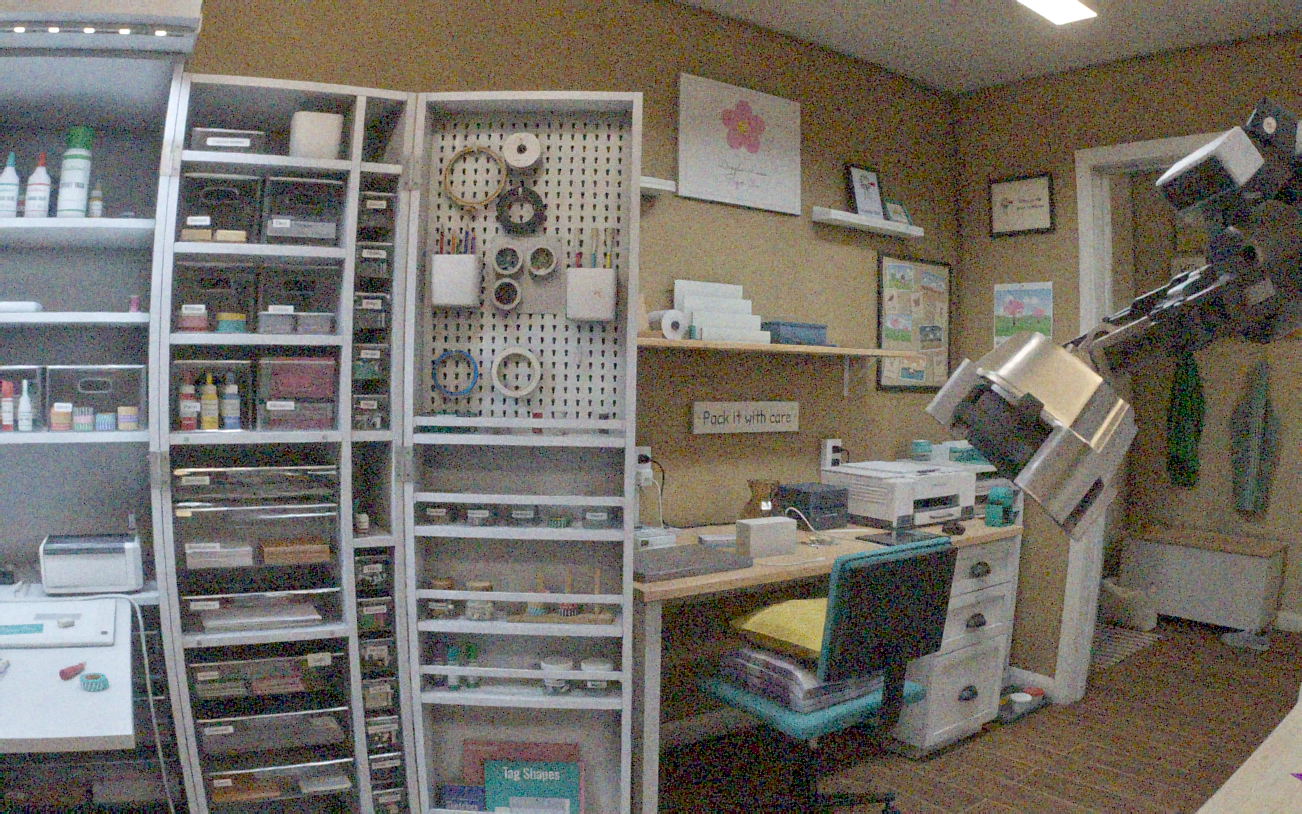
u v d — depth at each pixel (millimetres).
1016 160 3213
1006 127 3241
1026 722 2884
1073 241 3016
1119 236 4331
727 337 2621
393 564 1714
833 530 2699
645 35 2613
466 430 1796
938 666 2589
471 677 1778
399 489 1697
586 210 1790
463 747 1840
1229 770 2245
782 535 2348
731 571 2154
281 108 1645
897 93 3260
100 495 1803
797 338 2757
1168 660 3398
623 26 2567
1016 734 2784
